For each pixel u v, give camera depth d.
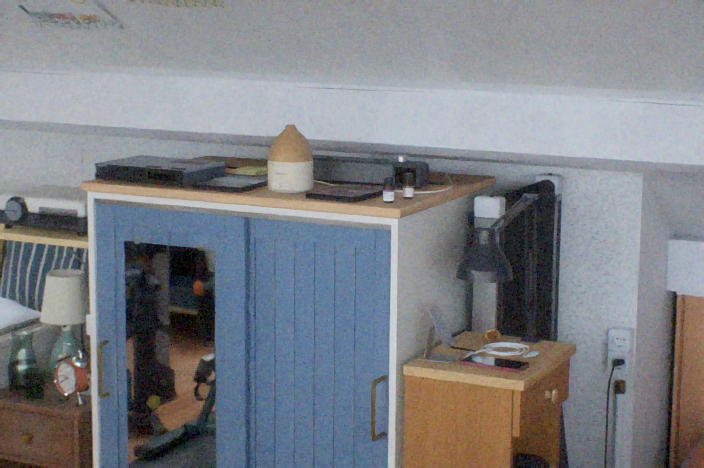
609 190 4.282
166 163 3.975
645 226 4.305
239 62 4.178
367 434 3.768
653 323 4.477
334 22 3.807
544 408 3.659
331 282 3.747
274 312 3.831
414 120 4.042
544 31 3.587
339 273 3.733
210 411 3.923
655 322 4.497
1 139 5.180
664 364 4.636
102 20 4.118
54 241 4.056
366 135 4.080
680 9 3.340
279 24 3.892
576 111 3.873
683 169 3.744
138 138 4.939
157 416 3.998
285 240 3.781
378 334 3.706
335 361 3.776
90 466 4.175
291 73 4.164
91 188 3.947
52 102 4.536
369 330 3.720
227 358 3.875
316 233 3.738
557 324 4.356
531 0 3.461
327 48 3.959
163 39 4.154
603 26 3.496
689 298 4.586
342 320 3.749
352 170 3.921
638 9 3.384
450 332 3.955
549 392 3.652
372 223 3.632
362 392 3.755
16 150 5.160
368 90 4.131
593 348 4.375
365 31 3.813
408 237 3.660
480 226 3.495
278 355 3.845
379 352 3.713
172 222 3.884
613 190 4.277
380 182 3.895
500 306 3.918
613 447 4.395
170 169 3.867
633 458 4.404
